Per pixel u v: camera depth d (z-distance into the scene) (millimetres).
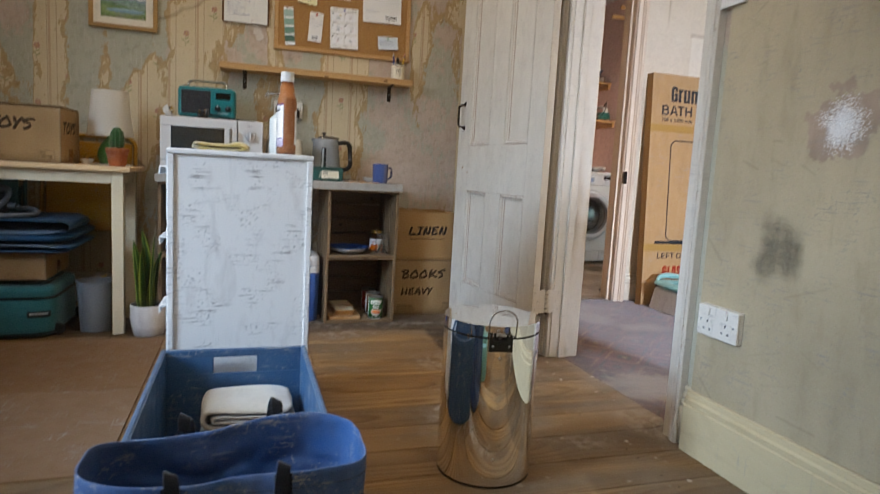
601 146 6195
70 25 2942
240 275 1695
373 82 3294
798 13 1488
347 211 3408
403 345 2756
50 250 2541
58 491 1418
